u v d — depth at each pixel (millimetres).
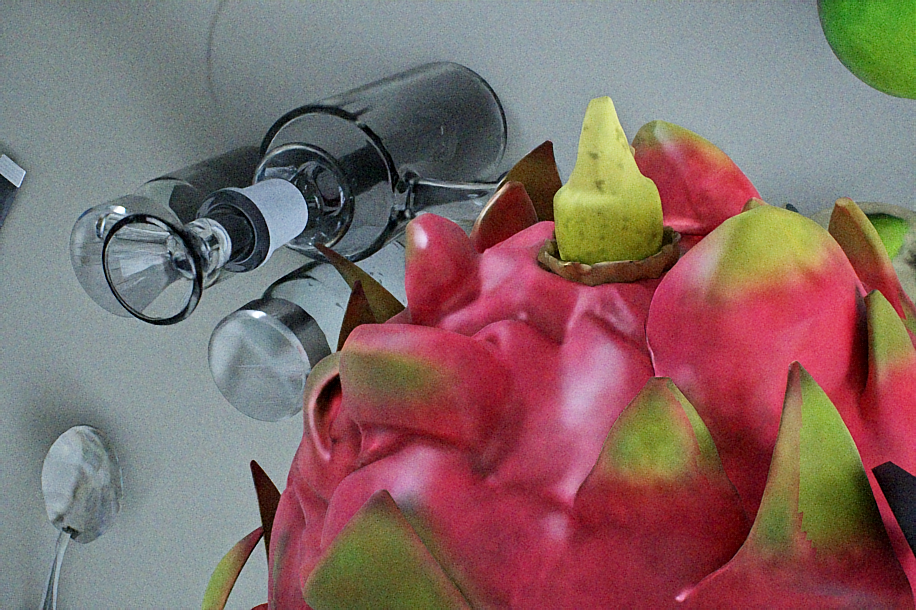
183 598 514
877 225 309
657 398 84
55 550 516
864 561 86
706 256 93
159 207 356
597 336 98
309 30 399
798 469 83
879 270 115
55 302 486
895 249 305
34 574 547
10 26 448
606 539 88
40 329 494
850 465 86
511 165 386
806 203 352
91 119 448
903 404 95
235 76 416
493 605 91
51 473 508
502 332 101
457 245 113
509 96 378
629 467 86
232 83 418
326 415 112
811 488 83
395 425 97
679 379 92
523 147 382
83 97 446
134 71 433
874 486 93
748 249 92
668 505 87
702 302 92
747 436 91
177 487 494
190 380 472
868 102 336
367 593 89
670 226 110
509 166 386
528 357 99
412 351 95
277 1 400
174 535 504
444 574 88
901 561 92
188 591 512
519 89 376
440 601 88
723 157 115
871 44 285
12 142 467
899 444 94
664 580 88
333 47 397
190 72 423
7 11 446
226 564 110
